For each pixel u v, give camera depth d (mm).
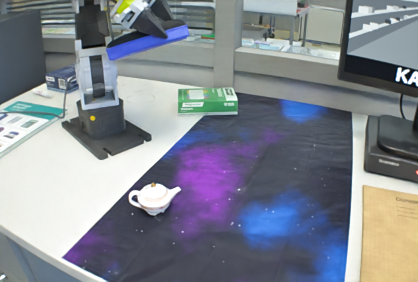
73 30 2814
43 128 726
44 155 623
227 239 445
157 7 594
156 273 385
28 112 775
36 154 624
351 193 539
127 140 669
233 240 443
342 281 371
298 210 501
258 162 627
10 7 1200
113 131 688
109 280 368
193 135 718
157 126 755
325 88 892
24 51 1054
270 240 443
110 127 680
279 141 703
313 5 5564
